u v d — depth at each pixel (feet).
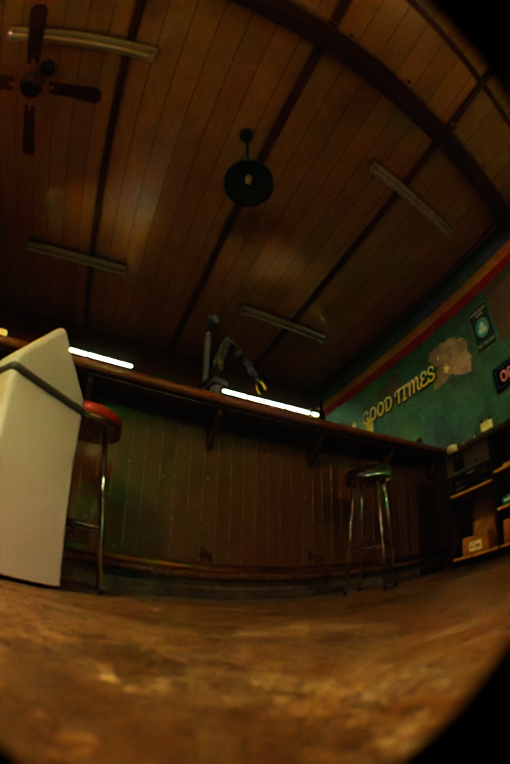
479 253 9.249
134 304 14.140
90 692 0.826
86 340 15.405
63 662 1.046
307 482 8.258
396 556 7.762
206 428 7.833
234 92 7.187
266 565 7.081
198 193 9.804
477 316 9.266
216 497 7.301
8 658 0.864
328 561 7.626
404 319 13.092
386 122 7.080
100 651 1.366
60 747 0.446
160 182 9.526
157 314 14.598
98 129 8.039
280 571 6.505
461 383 9.714
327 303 13.263
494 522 7.183
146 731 0.636
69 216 10.498
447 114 6.249
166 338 15.961
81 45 5.846
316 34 5.319
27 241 11.103
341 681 1.022
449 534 8.857
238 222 10.592
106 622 2.210
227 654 1.658
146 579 6.143
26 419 3.533
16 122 7.480
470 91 5.404
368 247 10.723
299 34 5.400
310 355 16.280
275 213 10.173
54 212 10.322
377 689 0.841
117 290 13.482
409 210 9.172
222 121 7.879
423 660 0.992
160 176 9.356
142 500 6.711
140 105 7.532
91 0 5.067
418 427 11.444
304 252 11.322
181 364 16.782
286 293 13.050
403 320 13.147
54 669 0.934
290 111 7.378
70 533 5.924
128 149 8.610
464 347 9.763
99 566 4.358
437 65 5.270
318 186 9.177
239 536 7.138
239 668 1.357
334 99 6.936
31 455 3.510
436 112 6.338
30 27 4.656
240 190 7.561
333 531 7.995
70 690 0.791
